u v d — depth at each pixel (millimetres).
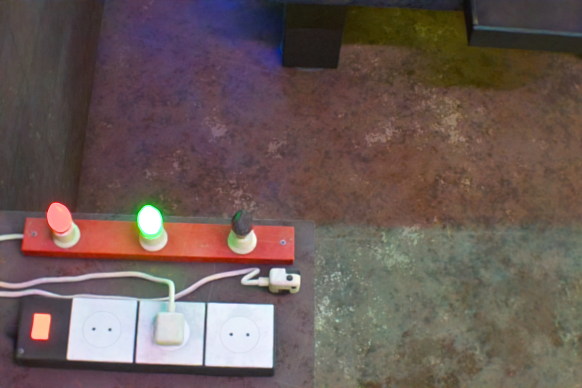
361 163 2401
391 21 2618
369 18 2619
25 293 1243
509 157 2430
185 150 2395
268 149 2407
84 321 1193
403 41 2587
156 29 2568
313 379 1214
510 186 2390
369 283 2249
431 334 2196
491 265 2285
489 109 2497
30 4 1730
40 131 1875
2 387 1186
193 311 1207
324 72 2525
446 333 2198
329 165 2394
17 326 1203
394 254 2288
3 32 1549
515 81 2544
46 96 1917
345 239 2300
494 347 2187
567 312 2235
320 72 2525
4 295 1241
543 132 2472
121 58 2518
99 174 2352
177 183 2350
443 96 2508
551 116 2497
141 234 1248
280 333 1241
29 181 1795
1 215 1301
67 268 1269
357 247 2292
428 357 2169
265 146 2411
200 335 1193
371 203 2349
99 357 1172
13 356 1207
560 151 2447
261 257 1269
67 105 2146
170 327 1170
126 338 1186
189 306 1210
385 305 2225
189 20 2587
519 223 2342
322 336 2182
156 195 2332
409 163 2407
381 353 2169
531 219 2349
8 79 1601
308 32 2376
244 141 2415
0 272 1261
